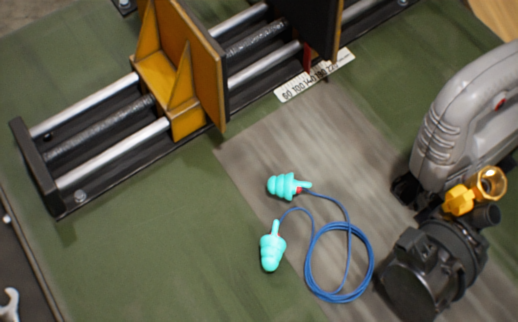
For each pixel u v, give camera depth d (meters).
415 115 0.870
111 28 0.963
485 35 0.946
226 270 0.754
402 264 0.669
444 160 0.690
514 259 0.756
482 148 0.721
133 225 0.787
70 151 0.808
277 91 0.894
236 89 0.891
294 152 0.839
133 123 0.863
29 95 0.897
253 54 0.925
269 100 0.887
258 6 0.930
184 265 0.758
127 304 0.733
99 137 0.851
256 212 0.793
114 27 0.964
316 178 0.818
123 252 0.768
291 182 0.779
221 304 0.732
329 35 0.815
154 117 0.867
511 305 0.726
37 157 0.777
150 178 0.822
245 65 0.914
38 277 0.768
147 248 0.770
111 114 0.832
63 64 0.927
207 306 0.731
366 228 0.780
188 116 0.823
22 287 0.798
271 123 0.865
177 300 0.735
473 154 0.706
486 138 0.720
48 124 0.823
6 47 0.946
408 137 0.851
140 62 0.856
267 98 0.889
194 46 0.744
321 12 0.802
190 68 0.784
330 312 0.724
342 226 0.778
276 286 0.742
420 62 0.920
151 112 0.872
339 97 0.887
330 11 0.785
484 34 0.947
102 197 0.808
